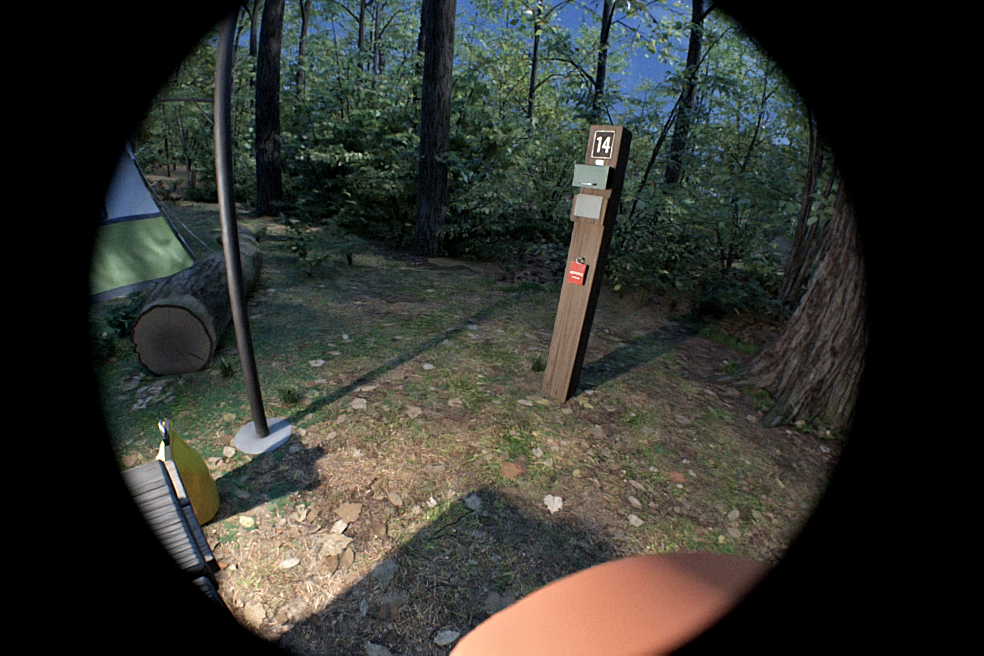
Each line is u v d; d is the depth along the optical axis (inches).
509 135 224.50
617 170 53.38
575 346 64.09
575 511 44.02
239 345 44.07
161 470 10.09
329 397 61.97
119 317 67.90
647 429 61.93
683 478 50.47
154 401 52.99
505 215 355.84
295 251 144.72
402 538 38.15
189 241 173.50
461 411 62.38
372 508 41.54
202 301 65.22
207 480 35.41
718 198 164.96
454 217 197.77
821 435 60.22
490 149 251.52
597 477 50.08
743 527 41.41
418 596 32.03
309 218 193.56
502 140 226.08
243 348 44.22
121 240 95.76
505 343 91.50
